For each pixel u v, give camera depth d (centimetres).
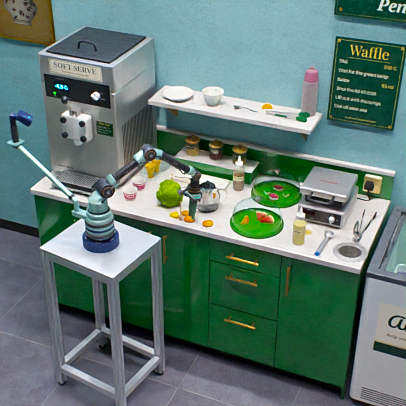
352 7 363.5
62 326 454.2
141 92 411.9
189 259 397.5
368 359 383.0
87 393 409.3
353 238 374.1
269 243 372.8
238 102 410.2
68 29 436.5
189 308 415.2
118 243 368.1
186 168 369.4
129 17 416.8
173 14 405.3
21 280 491.4
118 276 351.1
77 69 385.5
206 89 409.6
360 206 401.8
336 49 376.7
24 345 440.5
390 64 369.9
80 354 419.0
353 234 364.2
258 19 387.7
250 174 416.5
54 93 398.9
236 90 412.6
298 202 403.8
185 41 410.3
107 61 379.8
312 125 387.0
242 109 402.8
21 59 460.6
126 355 433.5
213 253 389.0
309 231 381.7
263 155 423.7
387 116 383.4
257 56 397.8
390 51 366.8
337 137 402.6
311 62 387.7
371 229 383.6
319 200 383.7
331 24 374.1
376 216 393.7
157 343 408.7
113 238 365.2
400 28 362.2
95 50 390.5
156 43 418.0
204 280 400.7
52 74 393.4
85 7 424.8
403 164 395.5
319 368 399.1
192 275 402.3
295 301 383.2
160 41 416.4
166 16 407.5
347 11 365.3
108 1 417.1
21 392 410.1
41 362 428.9
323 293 373.6
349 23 370.4
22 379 418.1
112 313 360.6
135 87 404.1
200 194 381.1
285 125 386.9
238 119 395.7
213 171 425.3
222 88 415.4
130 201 405.0
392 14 357.9
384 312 364.8
